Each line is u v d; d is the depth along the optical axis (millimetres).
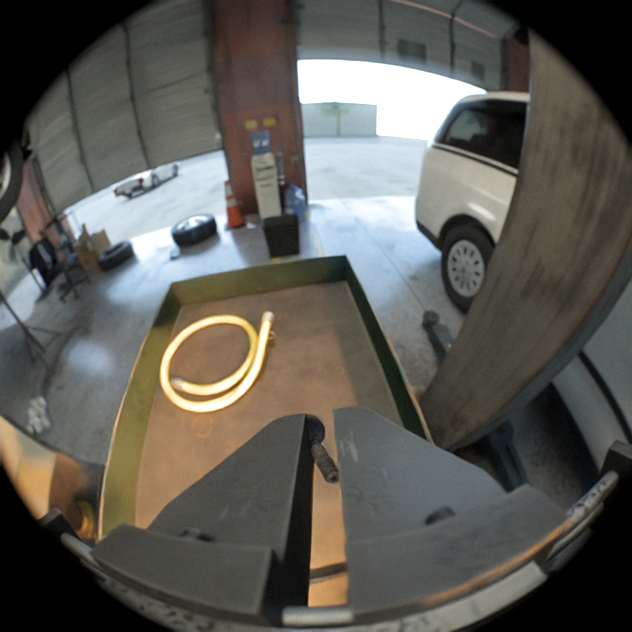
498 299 518
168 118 2234
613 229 178
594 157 166
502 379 520
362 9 1495
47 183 1998
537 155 290
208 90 2078
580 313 280
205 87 2082
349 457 59
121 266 2725
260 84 2246
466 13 1218
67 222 2789
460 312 1723
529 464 818
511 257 449
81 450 906
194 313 558
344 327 502
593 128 138
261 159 2712
